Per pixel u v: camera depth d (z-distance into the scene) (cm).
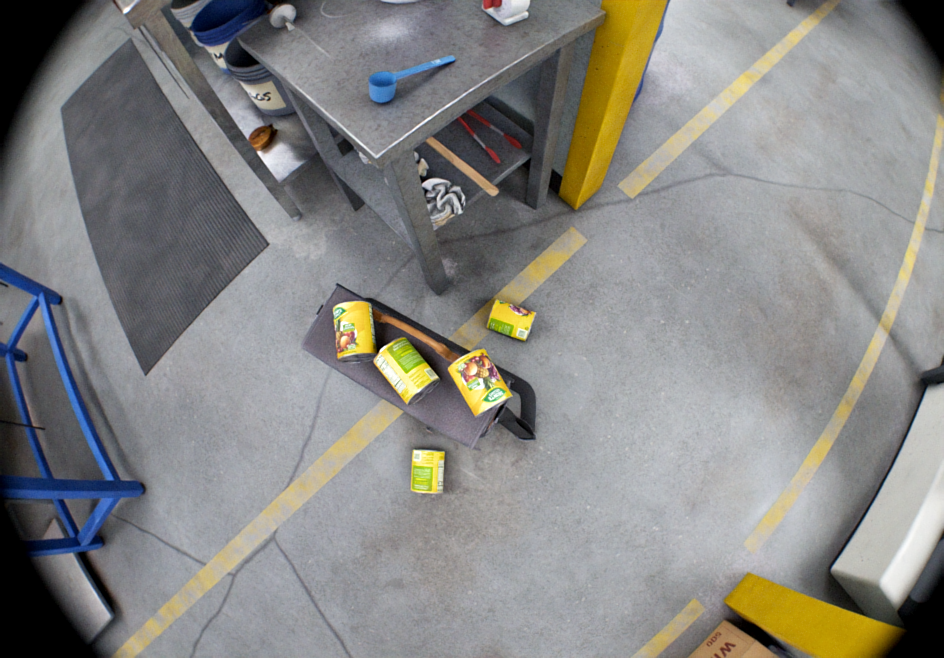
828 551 102.2
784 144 138.9
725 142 138.0
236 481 110.9
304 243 128.7
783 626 71.0
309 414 116.0
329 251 127.9
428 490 104.1
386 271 126.1
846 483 107.7
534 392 117.2
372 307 93.3
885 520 89.5
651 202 131.3
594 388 117.5
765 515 107.0
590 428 114.9
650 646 98.1
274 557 105.5
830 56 156.6
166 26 53.1
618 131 103.0
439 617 102.0
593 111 90.6
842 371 117.1
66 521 91.1
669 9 157.8
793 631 66.7
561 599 103.1
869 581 77.4
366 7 64.2
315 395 117.4
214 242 129.0
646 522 108.1
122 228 132.0
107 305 124.7
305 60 61.0
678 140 137.6
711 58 149.6
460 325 122.0
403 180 69.8
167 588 100.4
